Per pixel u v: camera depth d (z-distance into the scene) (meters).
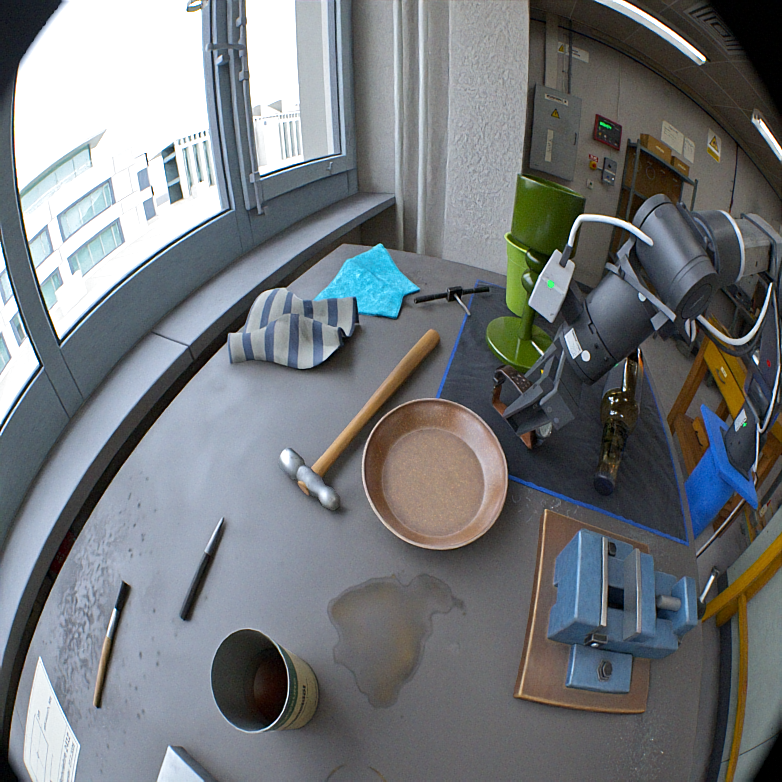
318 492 0.279
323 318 0.469
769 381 0.147
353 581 0.240
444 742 0.158
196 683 0.172
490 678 0.184
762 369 0.163
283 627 0.213
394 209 1.123
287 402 0.374
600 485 0.266
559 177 2.198
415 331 0.466
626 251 0.166
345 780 0.141
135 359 0.419
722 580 0.710
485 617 0.215
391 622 0.218
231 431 0.346
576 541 0.190
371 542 0.262
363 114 0.913
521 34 0.476
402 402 0.369
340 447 0.311
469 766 0.143
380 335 0.461
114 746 0.102
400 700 0.180
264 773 0.136
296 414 0.361
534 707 0.164
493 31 0.509
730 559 0.787
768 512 0.792
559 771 0.124
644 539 0.233
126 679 0.152
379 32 0.670
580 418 0.345
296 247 0.671
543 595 0.207
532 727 0.154
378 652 0.203
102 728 0.107
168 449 0.328
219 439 0.338
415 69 0.736
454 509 0.274
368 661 0.199
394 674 0.192
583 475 0.291
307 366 0.405
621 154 1.681
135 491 0.285
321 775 0.142
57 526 0.210
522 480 0.293
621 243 1.976
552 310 0.201
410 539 0.237
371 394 0.379
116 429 0.314
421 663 0.197
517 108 0.651
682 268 0.113
